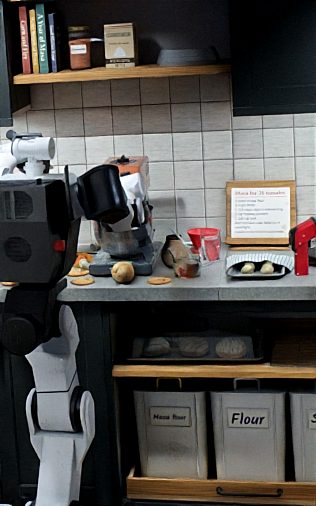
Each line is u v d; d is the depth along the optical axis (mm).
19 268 3268
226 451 3993
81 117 4437
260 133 4284
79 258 4164
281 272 3810
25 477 4091
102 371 3940
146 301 3856
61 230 3289
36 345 3227
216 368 3875
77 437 3561
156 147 4388
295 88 3913
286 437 4384
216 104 4303
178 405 3998
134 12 4324
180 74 4057
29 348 3231
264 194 4262
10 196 3204
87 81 4405
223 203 4365
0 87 4162
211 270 3983
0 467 4111
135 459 4185
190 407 3989
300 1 3863
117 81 4377
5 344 3254
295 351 3986
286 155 4275
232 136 4311
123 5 4329
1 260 3276
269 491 3878
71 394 3533
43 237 3202
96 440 3992
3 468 4097
